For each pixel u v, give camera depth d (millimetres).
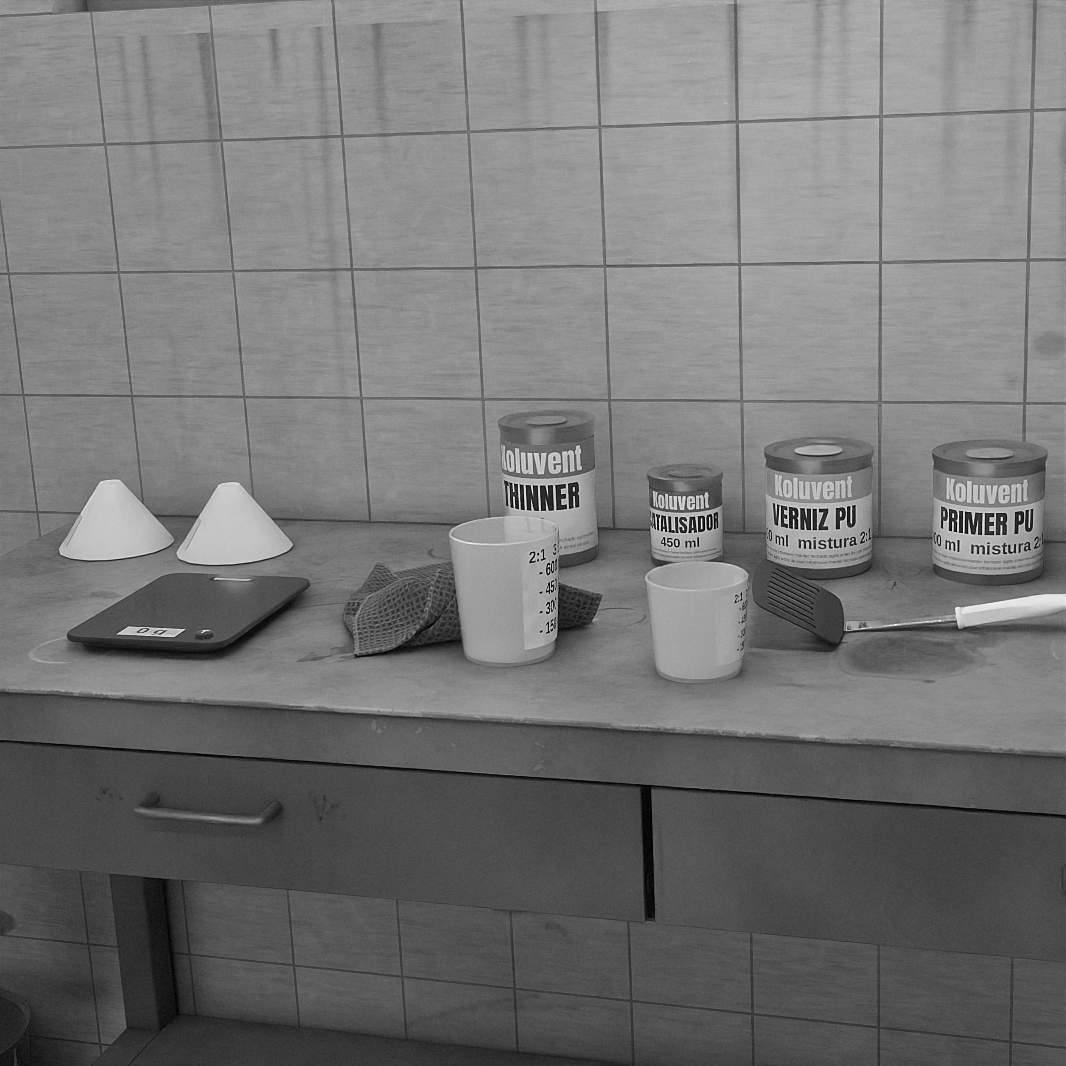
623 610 1757
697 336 1975
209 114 2070
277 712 1559
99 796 1638
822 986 2134
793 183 1904
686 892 1496
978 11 1809
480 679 1581
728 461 2002
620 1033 2228
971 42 1819
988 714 1443
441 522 2120
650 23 1903
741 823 1466
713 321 1966
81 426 2223
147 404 2190
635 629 1698
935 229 1875
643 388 2008
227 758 1591
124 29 2073
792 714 1463
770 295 1941
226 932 2357
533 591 1594
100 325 2180
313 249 2077
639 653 1629
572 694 1533
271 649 1690
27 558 2055
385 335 2079
